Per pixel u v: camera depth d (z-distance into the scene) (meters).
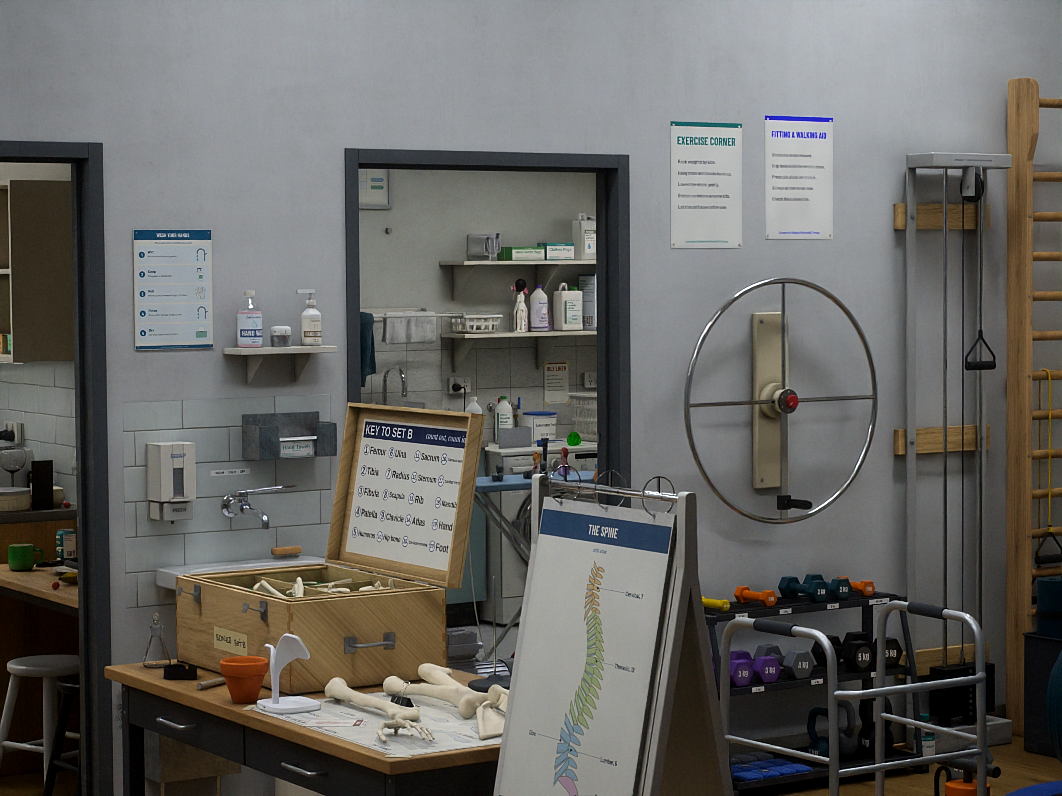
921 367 8.730
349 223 7.424
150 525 7.109
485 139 7.686
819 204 8.440
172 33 7.086
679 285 8.125
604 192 8.015
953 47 8.754
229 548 7.252
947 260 8.778
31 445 8.981
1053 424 9.102
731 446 8.272
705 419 8.207
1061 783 7.071
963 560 8.879
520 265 12.419
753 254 8.292
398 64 7.503
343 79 7.400
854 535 8.589
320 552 7.421
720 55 8.181
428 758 4.671
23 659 8.057
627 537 4.440
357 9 7.417
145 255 7.063
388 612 5.454
